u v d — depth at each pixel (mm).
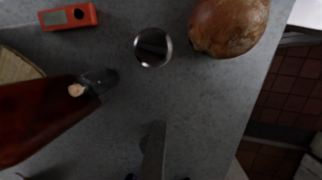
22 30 255
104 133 296
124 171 320
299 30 325
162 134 224
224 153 265
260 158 1305
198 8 167
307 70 1030
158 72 238
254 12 141
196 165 283
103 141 303
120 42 233
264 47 202
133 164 310
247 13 142
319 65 1009
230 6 144
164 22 213
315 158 1142
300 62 1022
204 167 282
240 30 152
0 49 262
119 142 297
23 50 267
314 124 1137
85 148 318
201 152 272
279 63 1046
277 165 1299
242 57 210
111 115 280
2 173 399
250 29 148
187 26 210
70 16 217
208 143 264
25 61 268
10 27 246
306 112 1119
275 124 1188
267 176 1351
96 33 235
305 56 1006
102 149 311
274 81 1088
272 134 1218
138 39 191
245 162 1343
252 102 228
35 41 257
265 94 1128
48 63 267
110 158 315
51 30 233
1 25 259
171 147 280
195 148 272
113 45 236
